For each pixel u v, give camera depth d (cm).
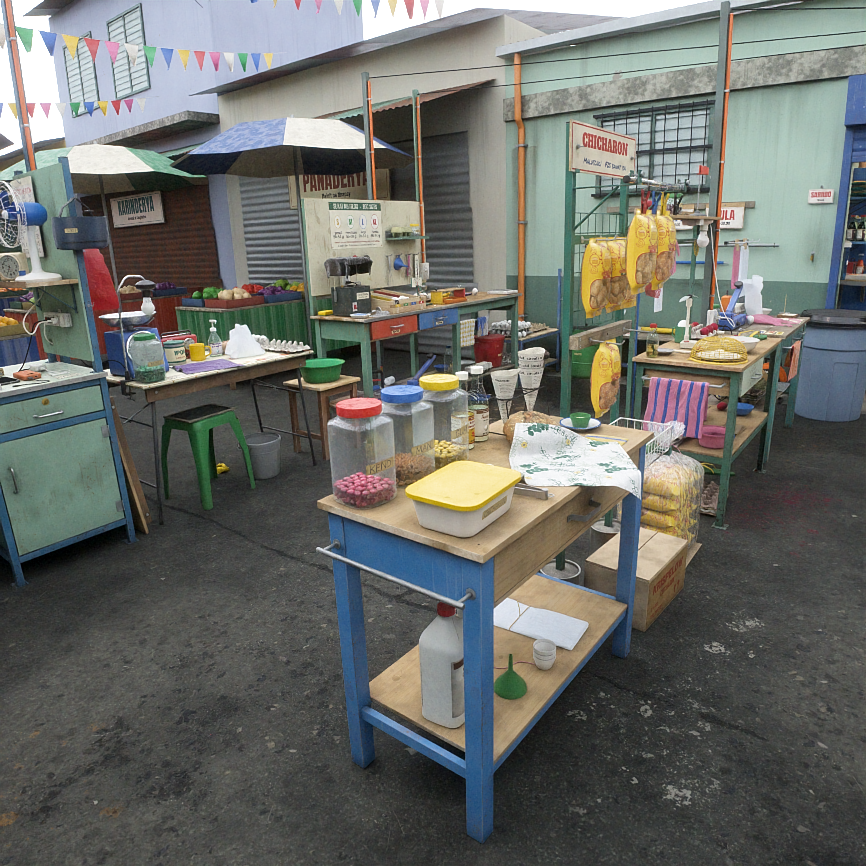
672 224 192.7
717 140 322.0
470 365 504.5
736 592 230.5
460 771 136.1
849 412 424.8
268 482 354.6
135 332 299.0
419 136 463.1
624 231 218.5
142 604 235.9
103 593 244.0
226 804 148.7
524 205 602.3
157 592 244.1
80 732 172.0
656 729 167.7
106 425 268.4
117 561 269.3
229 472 372.1
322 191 754.0
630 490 142.8
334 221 414.3
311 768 159.2
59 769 159.0
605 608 189.6
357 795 150.7
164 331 756.4
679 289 537.0
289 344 350.1
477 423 173.0
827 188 451.2
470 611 120.6
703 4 454.4
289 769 159.0
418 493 121.1
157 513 317.6
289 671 196.8
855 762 152.2
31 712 179.6
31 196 256.4
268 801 149.4
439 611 141.2
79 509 264.6
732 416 266.6
